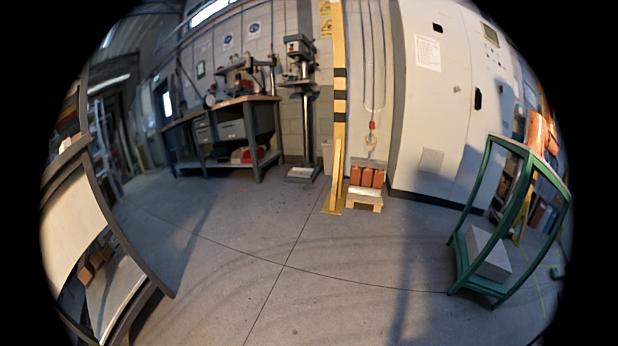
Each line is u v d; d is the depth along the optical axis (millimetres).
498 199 1084
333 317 611
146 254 861
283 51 1269
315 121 1729
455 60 453
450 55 449
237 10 842
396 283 710
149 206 1485
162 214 1310
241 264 855
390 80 1095
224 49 1304
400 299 636
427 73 652
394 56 919
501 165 692
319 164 2051
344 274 789
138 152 2684
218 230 1094
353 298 677
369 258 858
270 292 723
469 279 486
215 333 528
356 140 1509
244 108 1215
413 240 936
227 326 564
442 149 940
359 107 1340
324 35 1045
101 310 221
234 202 1399
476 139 738
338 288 727
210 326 551
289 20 966
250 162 1644
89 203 209
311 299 688
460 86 573
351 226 1084
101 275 369
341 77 801
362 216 1167
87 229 202
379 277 753
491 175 802
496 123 541
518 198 214
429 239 926
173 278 735
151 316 504
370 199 1188
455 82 577
